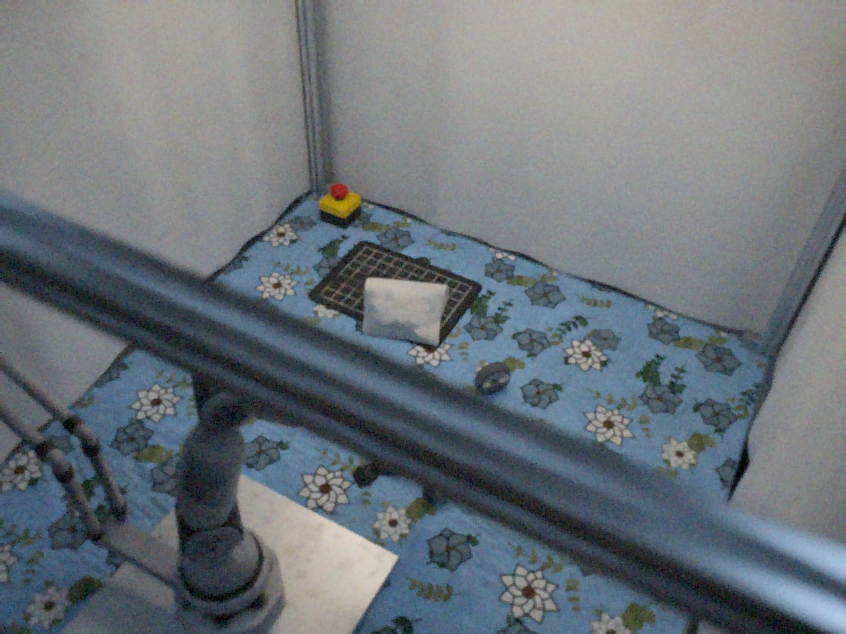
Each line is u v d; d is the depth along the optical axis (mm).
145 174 1311
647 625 1102
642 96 1323
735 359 1476
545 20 1323
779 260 1398
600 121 1385
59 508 1207
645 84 1307
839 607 227
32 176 1121
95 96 1167
